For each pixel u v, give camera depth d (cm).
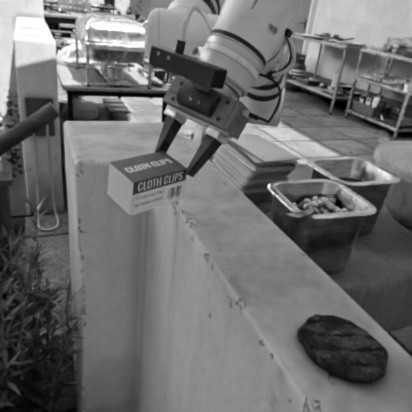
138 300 106.7
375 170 98.7
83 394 118.1
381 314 85.6
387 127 477.0
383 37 539.7
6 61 323.1
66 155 110.1
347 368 42.8
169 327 84.0
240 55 61.1
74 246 110.5
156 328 94.2
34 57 203.8
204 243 64.0
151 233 92.4
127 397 121.7
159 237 86.2
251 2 60.7
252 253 62.6
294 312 51.5
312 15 669.5
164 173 61.4
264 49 62.5
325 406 39.8
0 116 332.2
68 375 154.8
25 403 114.4
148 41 75.6
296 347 46.2
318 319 48.7
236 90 63.3
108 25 216.3
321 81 624.0
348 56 601.4
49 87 212.2
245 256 61.7
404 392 42.2
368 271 84.7
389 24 529.2
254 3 60.6
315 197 84.7
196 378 70.4
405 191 97.5
